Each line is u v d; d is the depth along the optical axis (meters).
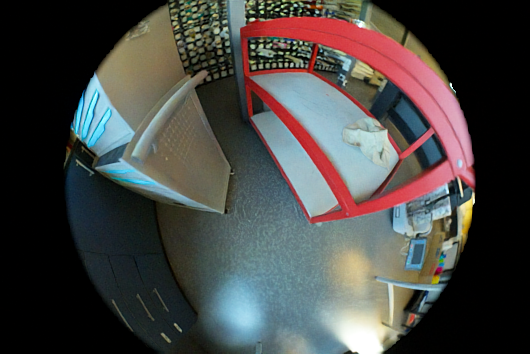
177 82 0.197
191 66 0.963
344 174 0.310
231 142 1.029
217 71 1.438
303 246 0.724
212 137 0.503
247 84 0.562
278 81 0.524
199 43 0.774
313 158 0.359
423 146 0.623
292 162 0.711
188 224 0.744
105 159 0.124
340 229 0.765
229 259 0.674
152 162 0.188
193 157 0.373
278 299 0.563
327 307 0.503
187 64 1.027
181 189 0.311
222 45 0.997
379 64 0.058
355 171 0.316
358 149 0.352
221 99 1.337
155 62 0.085
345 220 0.791
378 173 0.319
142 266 0.296
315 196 0.635
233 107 1.246
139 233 0.415
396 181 0.947
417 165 1.129
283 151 0.739
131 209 0.418
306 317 0.475
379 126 0.381
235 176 0.904
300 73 0.618
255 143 1.028
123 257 0.191
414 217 0.495
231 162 0.950
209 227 0.750
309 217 0.602
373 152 0.319
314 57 0.502
